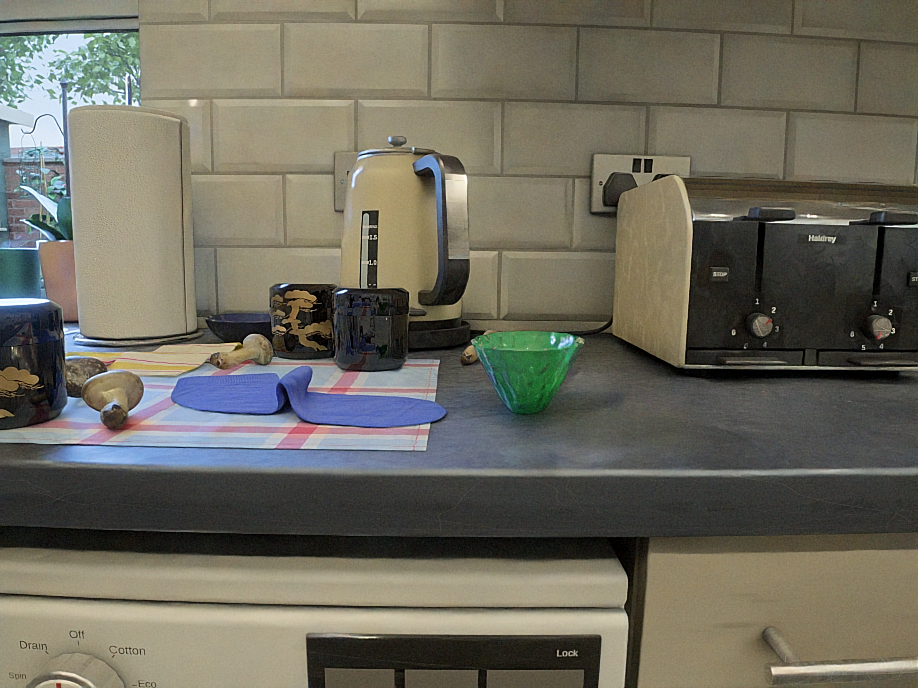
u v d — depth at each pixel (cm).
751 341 58.4
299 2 86.6
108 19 102.2
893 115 90.2
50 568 34.8
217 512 33.6
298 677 35.2
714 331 58.2
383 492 33.5
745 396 51.9
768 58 88.4
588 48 88.0
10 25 101.9
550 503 33.7
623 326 78.1
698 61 88.5
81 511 33.5
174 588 34.9
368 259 73.1
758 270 58.6
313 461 34.4
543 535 34.0
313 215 91.1
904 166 90.9
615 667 35.4
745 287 57.6
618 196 87.7
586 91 88.9
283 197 91.0
